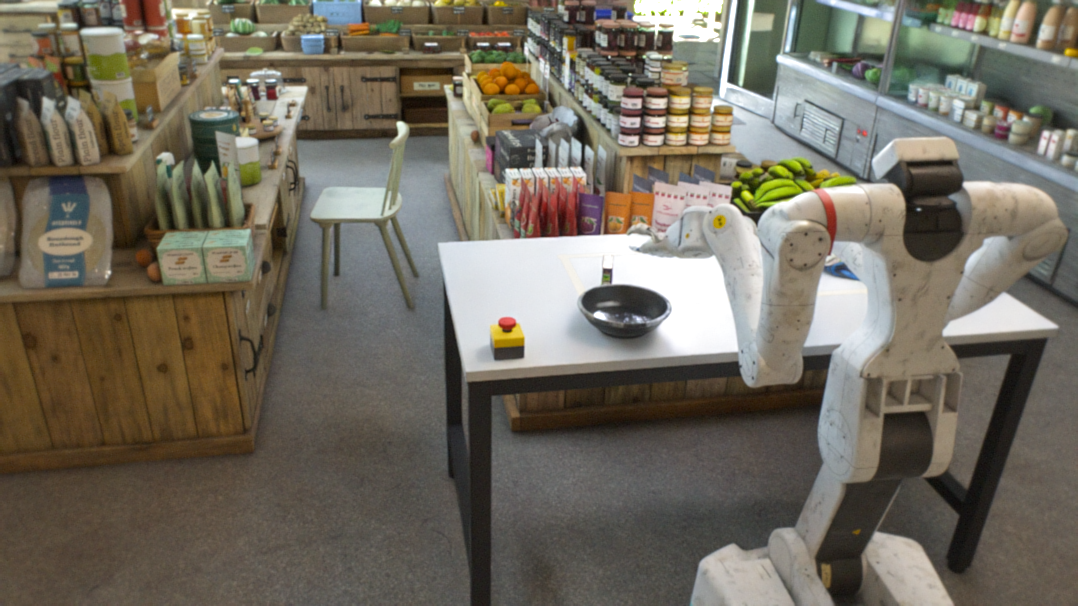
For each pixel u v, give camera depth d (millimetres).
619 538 2493
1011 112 4712
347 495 2631
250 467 2742
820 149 6206
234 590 2266
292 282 4012
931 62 5423
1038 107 4818
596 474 2763
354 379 3246
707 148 3007
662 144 2990
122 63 2946
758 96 7291
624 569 2380
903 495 2713
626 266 2297
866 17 6626
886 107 5344
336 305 3808
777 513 2615
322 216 3580
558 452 2864
